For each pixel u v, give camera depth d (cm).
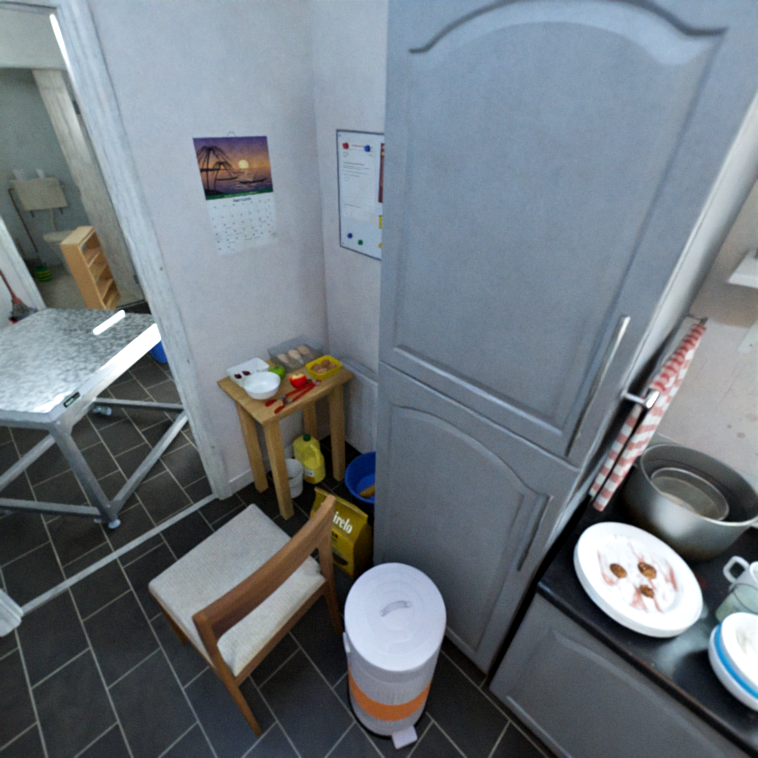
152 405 268.9
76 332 212.1
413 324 97.7
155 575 184.9
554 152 61.0
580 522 109.1
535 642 109.5
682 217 53.3
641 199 55.9
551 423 81.5
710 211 54.4
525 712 129.8
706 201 51.1
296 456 227.0
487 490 102.9
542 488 89.4
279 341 203.5
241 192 157.5
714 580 96.6
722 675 76.0
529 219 67.7
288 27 144.8
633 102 52.2
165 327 158.5
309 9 147.3
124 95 120.2
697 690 78.0
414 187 81.5
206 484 229.3
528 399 82.6
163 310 154.3
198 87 132.8
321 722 142.8
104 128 119.4
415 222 84.8
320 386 183.2
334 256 195.0
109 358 192.1
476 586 124.6
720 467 107.8
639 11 48.8
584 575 91.7
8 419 162.4
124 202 131.4
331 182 175.8
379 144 148.3
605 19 51.0
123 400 272.4
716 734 79.3
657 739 91.6
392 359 108.7
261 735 139.4
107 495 221.1
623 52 50.9
